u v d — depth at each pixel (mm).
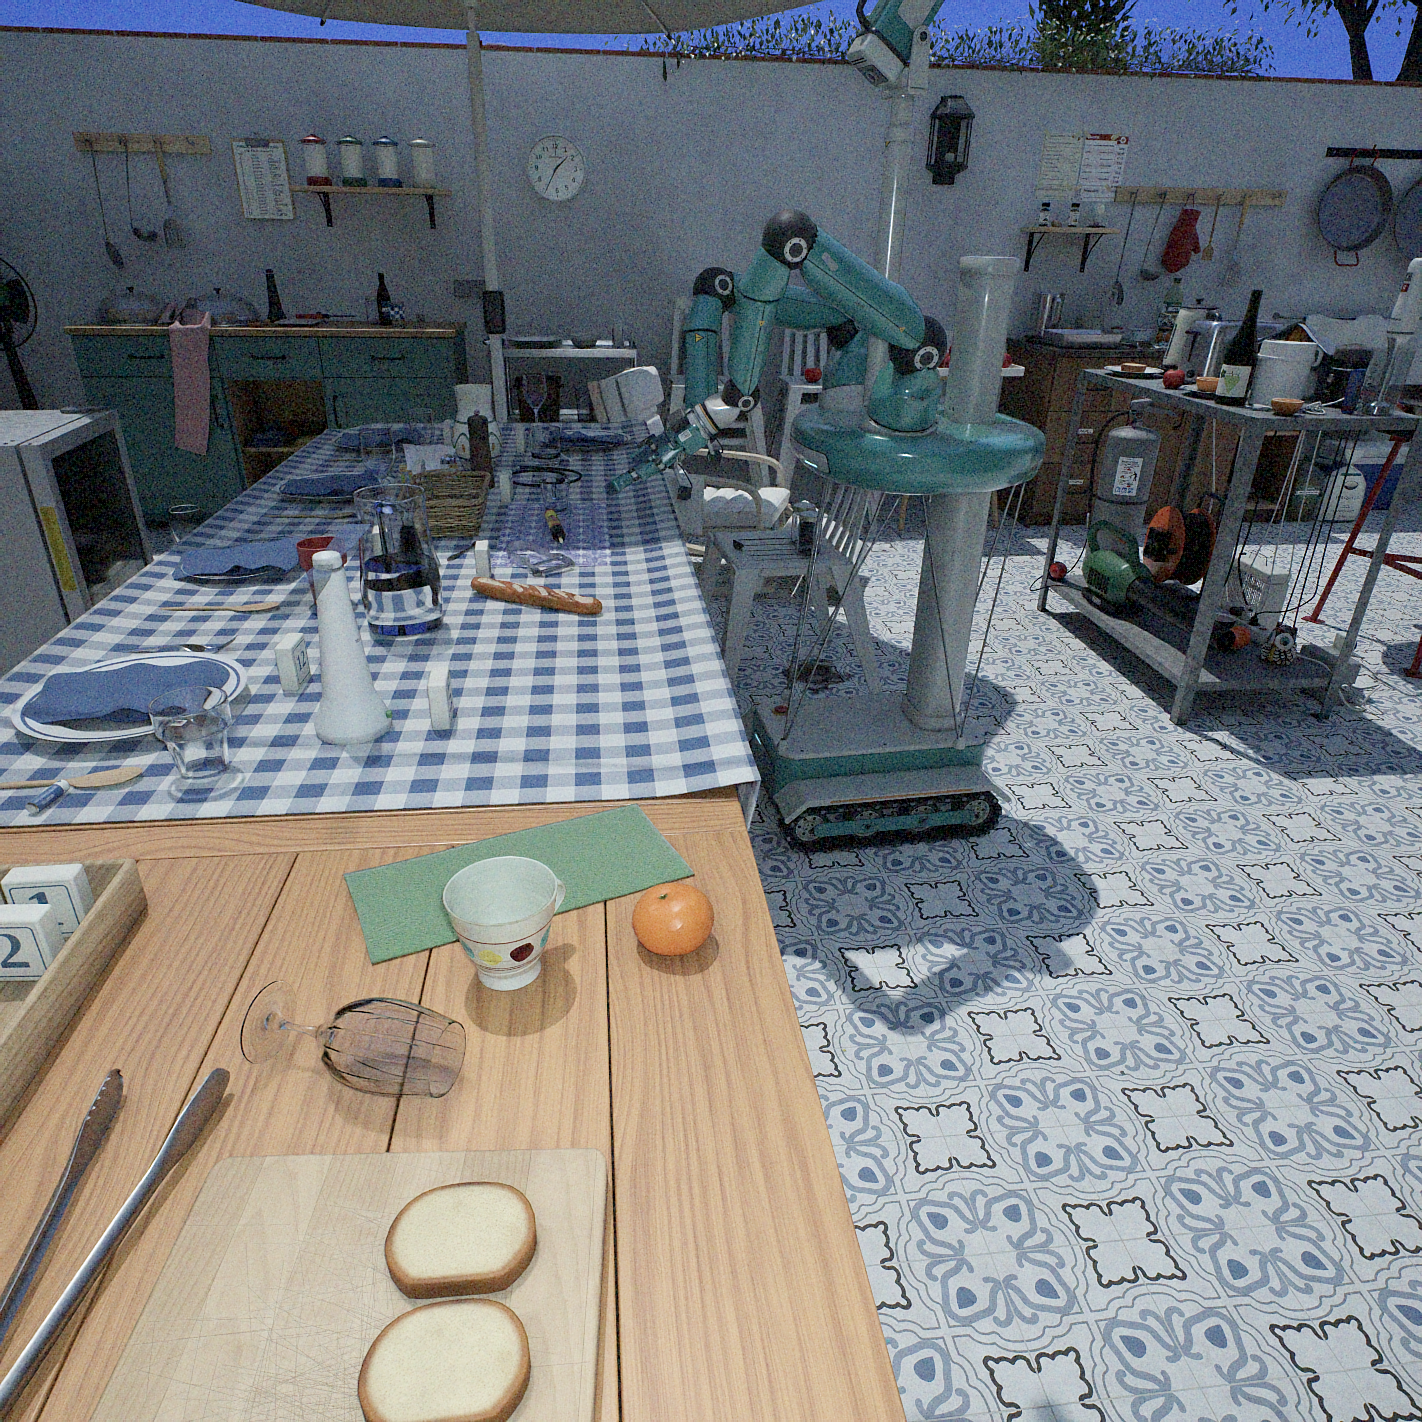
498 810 1023
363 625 1479
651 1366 523
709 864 939
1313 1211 1443
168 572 1652
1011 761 2669
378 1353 492
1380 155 4768
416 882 899
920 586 2298
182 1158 634
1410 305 2449
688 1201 612
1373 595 3993
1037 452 1948
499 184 4401
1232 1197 1461
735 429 4738
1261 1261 1370
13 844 949
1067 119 4546
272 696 1251
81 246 4325
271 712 1210
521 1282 541
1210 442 4725
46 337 4469
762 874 2178
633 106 4325
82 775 1064
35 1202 603
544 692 1276
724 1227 596
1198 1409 1195
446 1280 527
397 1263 535
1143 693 3087
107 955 796
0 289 4007
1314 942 1999
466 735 1164
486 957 749
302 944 824
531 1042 729
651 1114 672
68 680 1214
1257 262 4936
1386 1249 1390
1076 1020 1787
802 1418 501
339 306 4549
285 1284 537
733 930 851
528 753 1127
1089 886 2159
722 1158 641
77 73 4048
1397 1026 1788
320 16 3596
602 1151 644
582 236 4534
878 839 2289
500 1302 517
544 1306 529
